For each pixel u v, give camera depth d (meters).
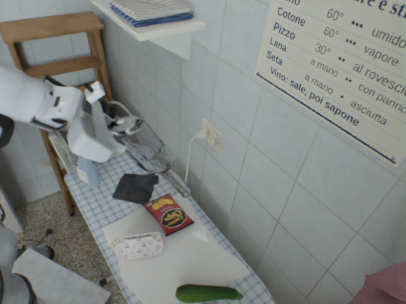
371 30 0.559
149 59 1.355
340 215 0.778
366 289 0.719
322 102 0.698
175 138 1.423
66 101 0.549
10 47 1.412
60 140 1.297
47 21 1.492
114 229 1.065
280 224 0.997
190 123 1.254
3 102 0.522
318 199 0.821
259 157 0.964
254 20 0.783
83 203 1.135
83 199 1.148
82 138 0.580
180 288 0.878
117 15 0.927
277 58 0.759
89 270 1.842
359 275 0.797
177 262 0.997
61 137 1.247
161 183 1.240
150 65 1.368
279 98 0.807
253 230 1.146
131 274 0.954
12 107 0.535
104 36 1.718
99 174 1.246
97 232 1.052
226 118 1.035
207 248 1.043
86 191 1.177
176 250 1.027
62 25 1.497
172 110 1.346
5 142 0.578
